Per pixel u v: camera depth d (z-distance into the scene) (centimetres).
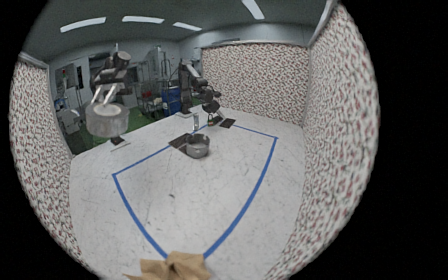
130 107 410.0
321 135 25.1
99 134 22.6
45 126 21.7
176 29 345.2
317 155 24.0
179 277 6.5
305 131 51.9
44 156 15.1
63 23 59.1
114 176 39.7
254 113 93.5
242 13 210.2
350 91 7.5
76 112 96.9
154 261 10.7
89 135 154.6
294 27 175.7
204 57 110.3
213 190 35.1
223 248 15.6
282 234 13.4
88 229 12.9
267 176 36.1
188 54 482.9
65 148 39.9
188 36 443.9
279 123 73.9
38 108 16.3
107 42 275.9
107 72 31.0
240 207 27.2
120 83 33.7
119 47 316.3
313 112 41.0
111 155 53.1
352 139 6.0
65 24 67.1
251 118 86.5
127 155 54.1
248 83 89.0
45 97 23.7
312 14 81.1
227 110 106.3
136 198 31.5
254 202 27.6
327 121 21.6
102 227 16.7
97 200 26.1
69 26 83.0
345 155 7.4
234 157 49.7
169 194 34.3
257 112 91.2
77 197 22.9
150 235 19.4
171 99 216.4
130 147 60.9
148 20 231.0
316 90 37.8
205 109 69.7
